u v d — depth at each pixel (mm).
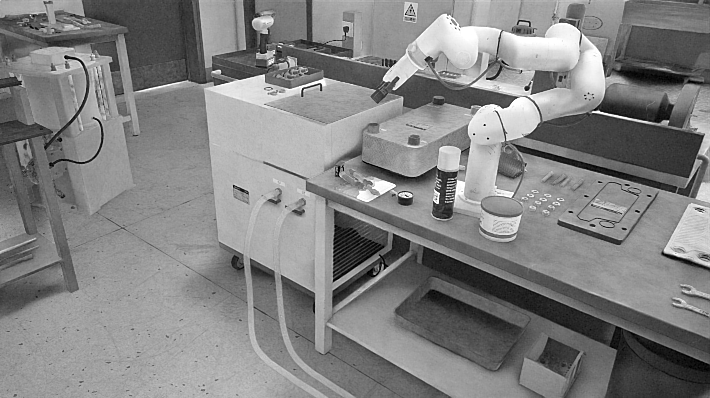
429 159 1927
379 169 2035
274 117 2156
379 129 1992
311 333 2402
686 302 1368
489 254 1544
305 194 2198
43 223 3173
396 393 2114
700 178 1904
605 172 2125
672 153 1925
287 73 2514
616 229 1649
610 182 1947
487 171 1714
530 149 2285
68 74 2945
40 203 3350
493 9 4215
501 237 1587
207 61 5842
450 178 1632
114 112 3363
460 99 2370
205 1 5598
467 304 2326
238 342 2338
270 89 2386
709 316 1314
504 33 1486
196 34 5627
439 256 2990
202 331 2393
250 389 2109
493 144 1688
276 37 5785
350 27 3478
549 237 1629
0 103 2309
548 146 2195
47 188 2359
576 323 2524
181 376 2159
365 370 2216
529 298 2680
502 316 2246
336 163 2130
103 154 3307
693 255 1542
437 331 2167
